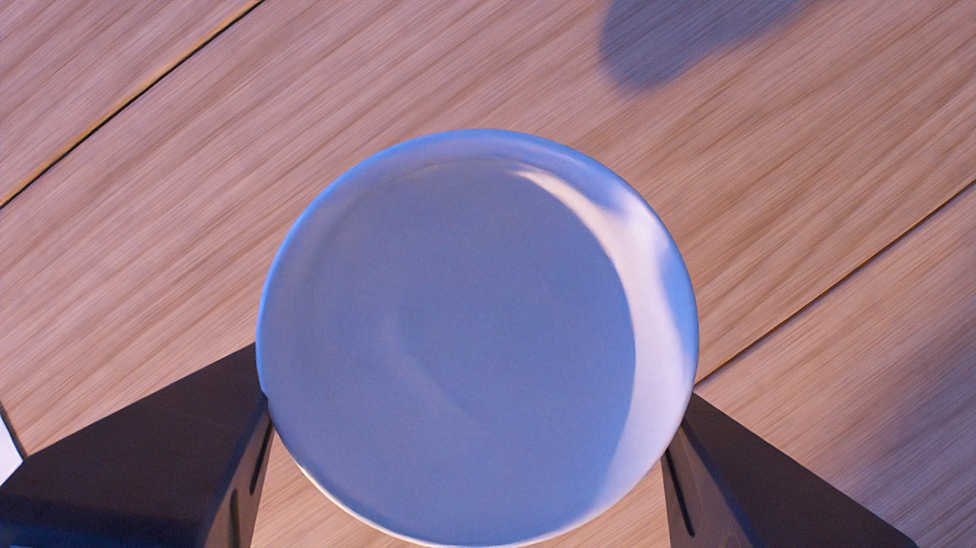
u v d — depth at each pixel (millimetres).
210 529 85
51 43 186
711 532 111
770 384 205
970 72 196
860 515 107
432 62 190
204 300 196
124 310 196
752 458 120
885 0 193
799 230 200
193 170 192
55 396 198
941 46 195
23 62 186
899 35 194
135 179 191
